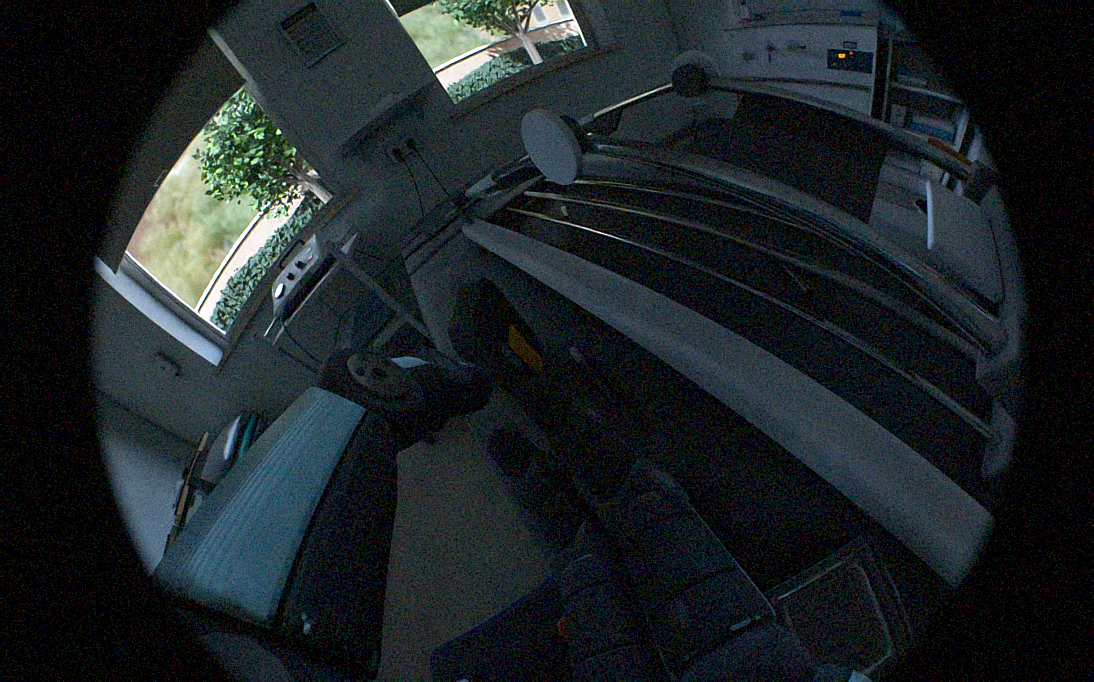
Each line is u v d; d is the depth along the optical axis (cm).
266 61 42.3
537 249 34.5
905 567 6.2
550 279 31.0
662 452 19.6
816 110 13.3
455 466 100.4
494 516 81.9
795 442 12.4
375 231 116.5
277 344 60.3
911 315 11.2
